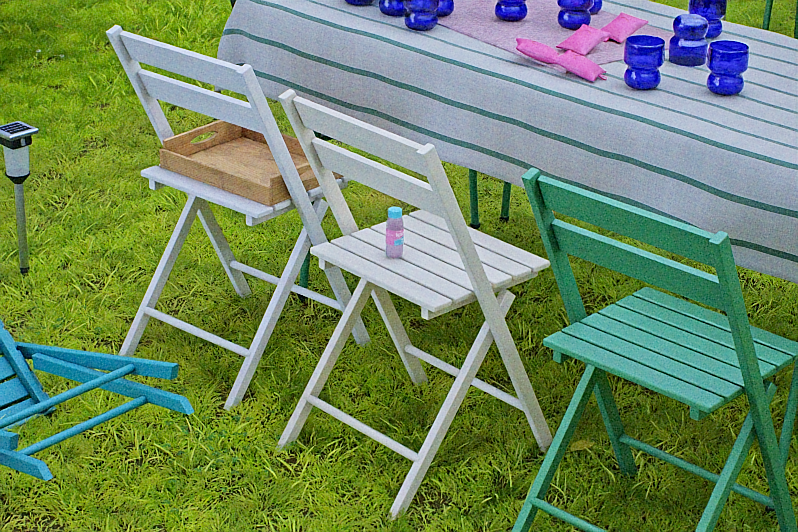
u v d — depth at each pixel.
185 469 3.736
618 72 3.824
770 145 3.429
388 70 3.994
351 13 4.183
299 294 4.497
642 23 4.028
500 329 3.595
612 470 3.783
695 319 3.450
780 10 6.994
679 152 3.490
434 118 3.951
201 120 5.714
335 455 3.820
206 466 3.758
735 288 3.011
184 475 3.724
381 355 4.238
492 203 5.112
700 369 3.257
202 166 4.008
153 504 3.610
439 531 3.559
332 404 4.014
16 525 3.540
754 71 3.852
